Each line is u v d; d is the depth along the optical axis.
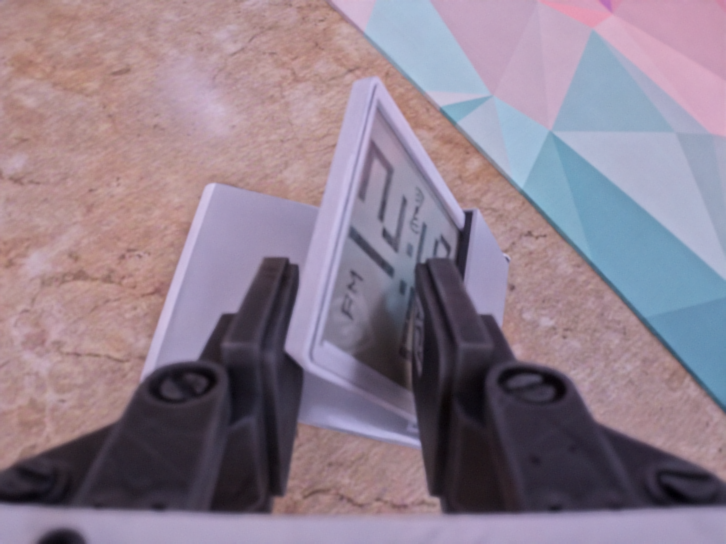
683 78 0.225
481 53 0.215
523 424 0.063
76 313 0.165
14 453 0.149
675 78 0.224
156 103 0.194
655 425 0.173
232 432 0.071
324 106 0.201
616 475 0.054
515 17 0.225
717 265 0.194
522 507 0.051
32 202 0.176
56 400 0.156
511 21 0.224
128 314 0.167
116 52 0.200
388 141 0.114
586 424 0.063
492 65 0.214
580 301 0.186
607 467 0.056
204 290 0.159
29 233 0.172
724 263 0.194
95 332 0.164
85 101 0.192
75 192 0.179
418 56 0.211
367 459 0.160
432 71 0.209
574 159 0.202
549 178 0.198
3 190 0.176
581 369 0.177
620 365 0.179
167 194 0.182
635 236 0.194
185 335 0.154
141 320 0.167
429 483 0.089
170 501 0.051
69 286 0.168
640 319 0.185
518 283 0.185
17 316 0.163
